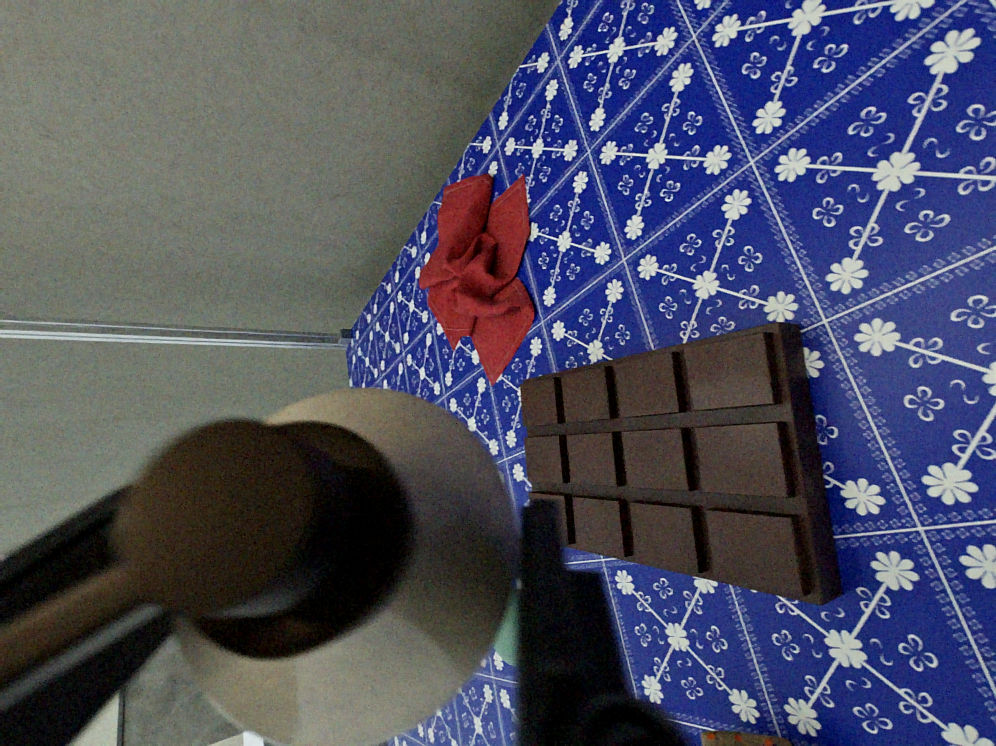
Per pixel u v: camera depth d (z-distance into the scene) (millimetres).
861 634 289
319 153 766
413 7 582
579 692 52
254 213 869
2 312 1013
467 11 598
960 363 254
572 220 507
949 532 257
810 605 313
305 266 1056
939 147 262
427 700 84
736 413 327
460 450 99
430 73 669
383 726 82
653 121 421
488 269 612
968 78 253
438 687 84
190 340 1006
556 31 532
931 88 265
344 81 657
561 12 526
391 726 82
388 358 948
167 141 695
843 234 300
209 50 586
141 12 534
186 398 1685
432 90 695
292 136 726
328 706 79
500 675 610
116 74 592
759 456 305
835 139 304
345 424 95
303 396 1899
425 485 88
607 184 466
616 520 403
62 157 688
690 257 389
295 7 558
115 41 557
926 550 265
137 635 86
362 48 618
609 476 410
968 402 251
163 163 730
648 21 427
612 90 462
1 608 63
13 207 757
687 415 359
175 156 722
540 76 555
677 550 354
